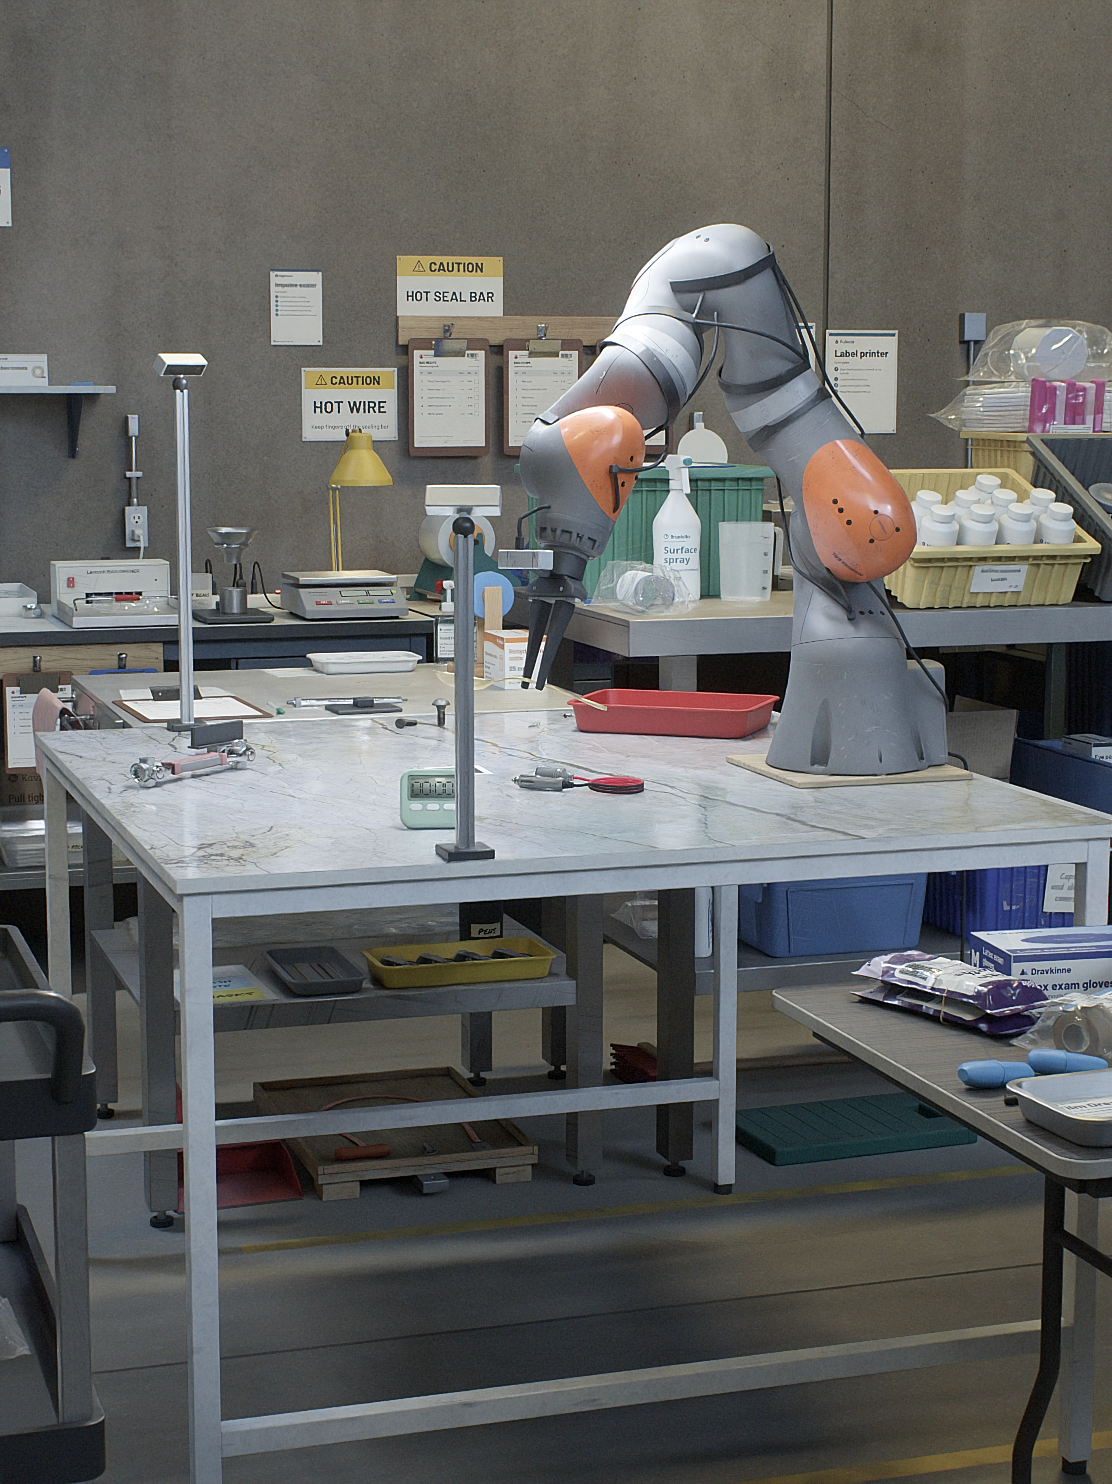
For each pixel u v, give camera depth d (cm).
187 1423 370.8
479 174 706.4
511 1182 482.1
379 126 696.3
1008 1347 347.1
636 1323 410.2
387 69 694.9
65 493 683.8
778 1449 361.8
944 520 480.7
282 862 312.9
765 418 370.6
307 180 692.3
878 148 741.1
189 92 679.7
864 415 750.5
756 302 363.0
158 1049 450.4
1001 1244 447.8
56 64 668.4
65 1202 234.5
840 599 381.7
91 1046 521.0
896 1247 446.2
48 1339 267.1
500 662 494.3
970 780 377.2
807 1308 416.9
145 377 686.1
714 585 518.2
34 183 670.7
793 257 737.6
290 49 686.3
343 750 407.8
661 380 353.0
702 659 745.5
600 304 721.9
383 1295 422.8
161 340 686.1
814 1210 466.1
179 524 426.8
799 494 372.0
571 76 710.6
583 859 317.7
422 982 467.1
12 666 608.3
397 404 708.0
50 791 426.7
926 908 523.7
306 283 695.6
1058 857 339.5
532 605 349.2
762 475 515.1
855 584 383.3
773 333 366.0
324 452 703.6
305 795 363.5
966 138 749.0
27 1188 478.8
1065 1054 276.8
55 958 430.7
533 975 473.5
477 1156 478.2
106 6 670.3
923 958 311.8
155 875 322.2
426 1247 446.2
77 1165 234.4
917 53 740.8
